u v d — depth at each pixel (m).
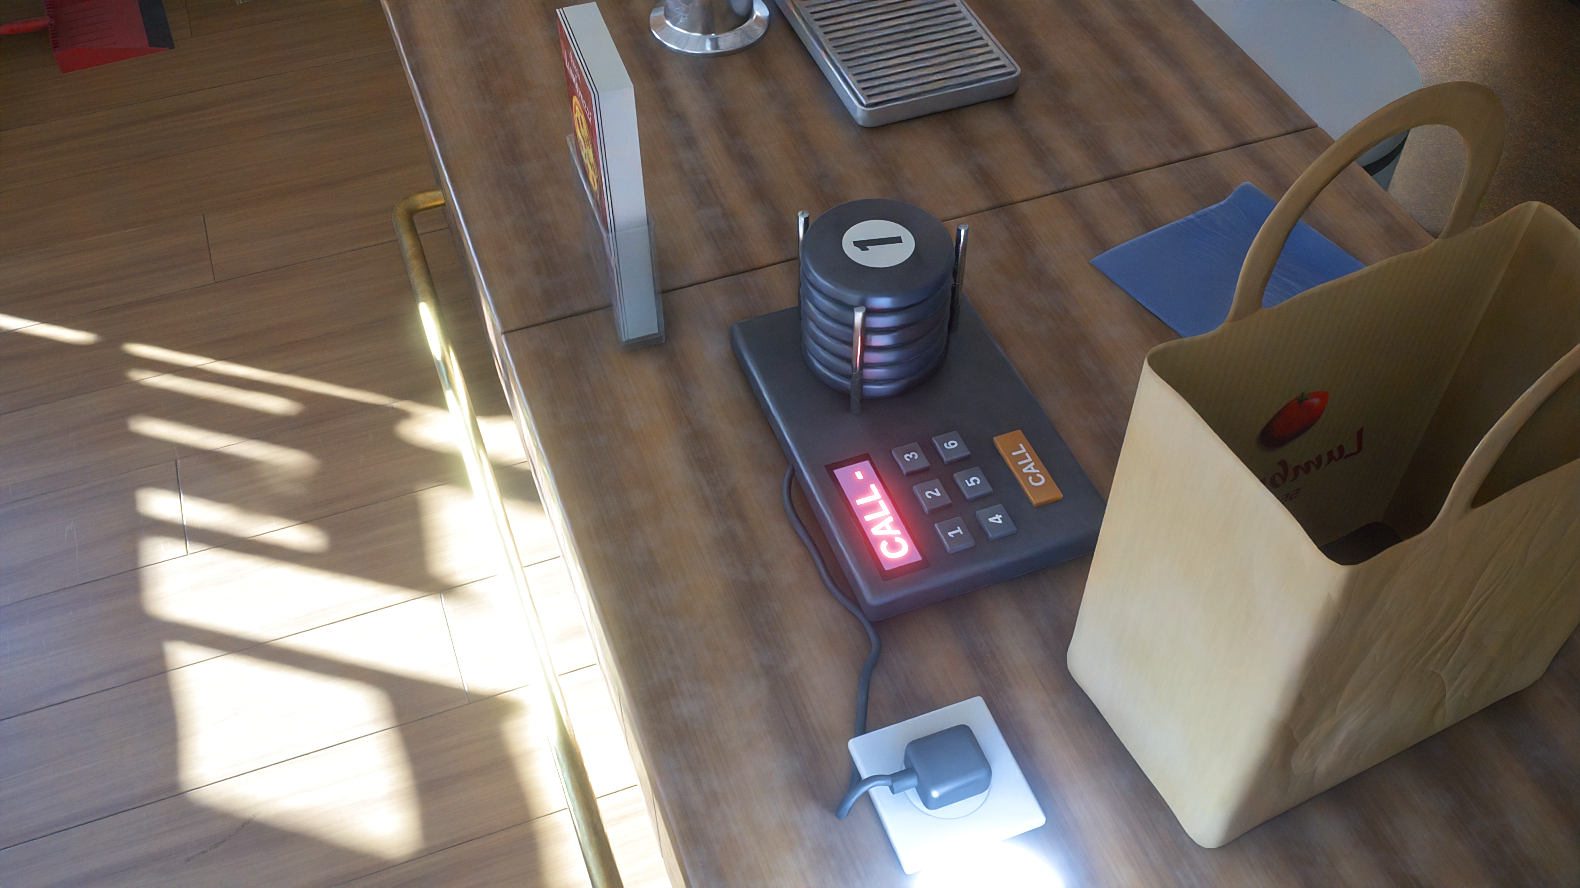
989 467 0.920
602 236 0.995
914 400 0.959
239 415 2.237
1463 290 0.764
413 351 2.327
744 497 0.943
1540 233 0.742
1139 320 1.051
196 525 2.095
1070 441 0.974
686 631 0.875
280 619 1.987
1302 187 0.627
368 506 2.118
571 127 1.204
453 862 1.754
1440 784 0.806
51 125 2.724
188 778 1.829
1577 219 2.533
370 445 2.196
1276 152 1.179
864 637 0.871
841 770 0.813
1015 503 0.900
